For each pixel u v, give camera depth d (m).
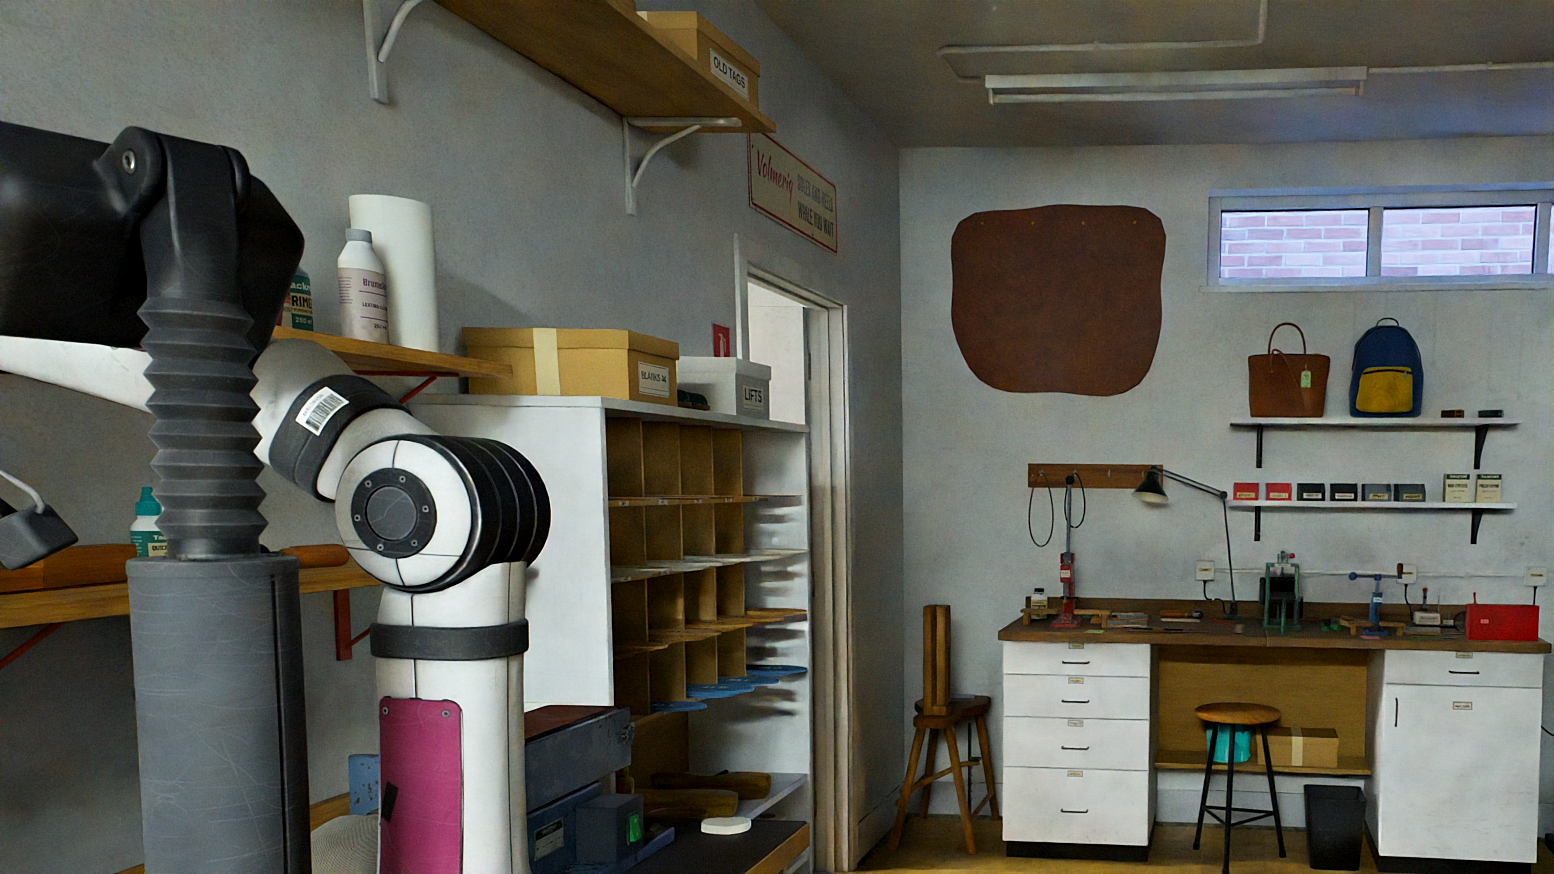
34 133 0.498
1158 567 5.274
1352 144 5.037
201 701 0.502
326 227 1.992
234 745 0.509
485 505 0.593
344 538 0.597
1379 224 5.177
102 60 1.626
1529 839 4.627
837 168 4.421
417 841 0.613
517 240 2.491
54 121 1.564
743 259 3.559
